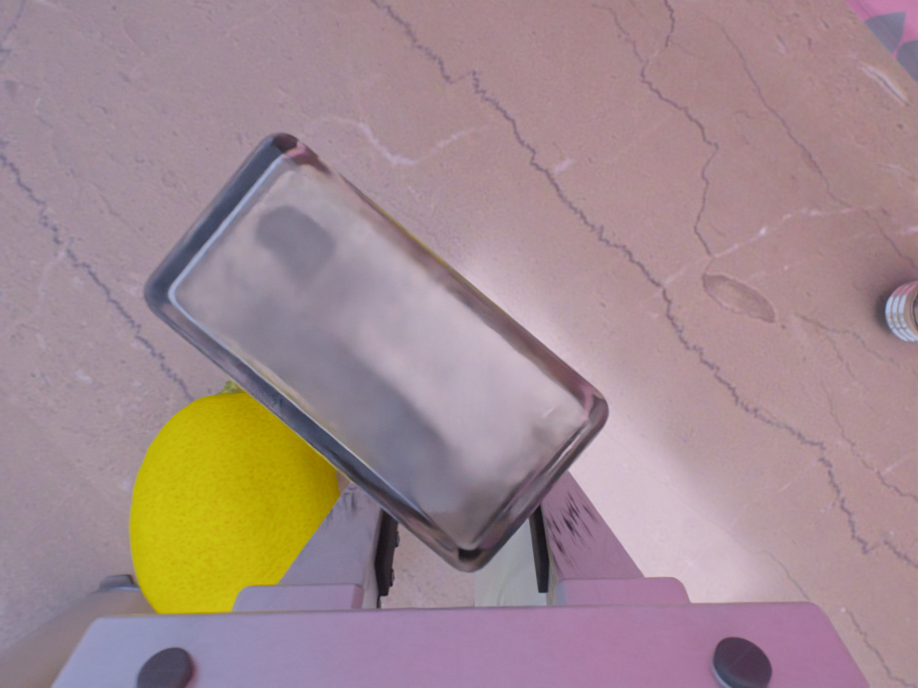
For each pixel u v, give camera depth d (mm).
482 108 256
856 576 252
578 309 255
